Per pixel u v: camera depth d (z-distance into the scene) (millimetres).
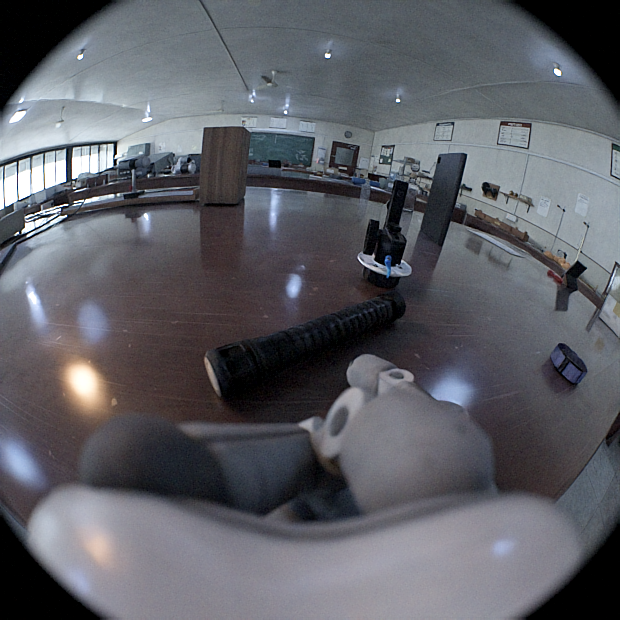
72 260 267
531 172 2299
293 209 646
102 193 1599
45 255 275
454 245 639
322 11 1103
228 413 136
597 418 132
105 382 129
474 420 149
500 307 330
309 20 1314
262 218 521
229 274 281
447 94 2635
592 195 1316
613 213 1041
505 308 331
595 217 1365
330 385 167
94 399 115
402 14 904
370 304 212
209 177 564
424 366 195
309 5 993
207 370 145
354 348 204
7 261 237
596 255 1466
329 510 53
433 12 700
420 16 844
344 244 434
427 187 5214
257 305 236
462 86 2102
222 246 353
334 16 1188
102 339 159
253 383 140
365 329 202
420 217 992
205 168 547
